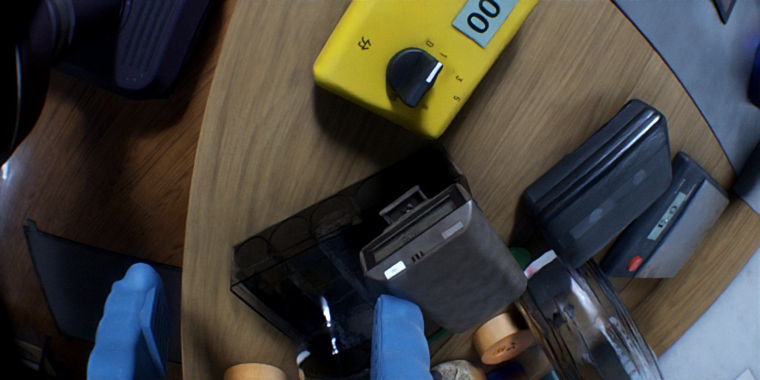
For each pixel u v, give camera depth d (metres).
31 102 0.246
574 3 0.163
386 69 0.143
